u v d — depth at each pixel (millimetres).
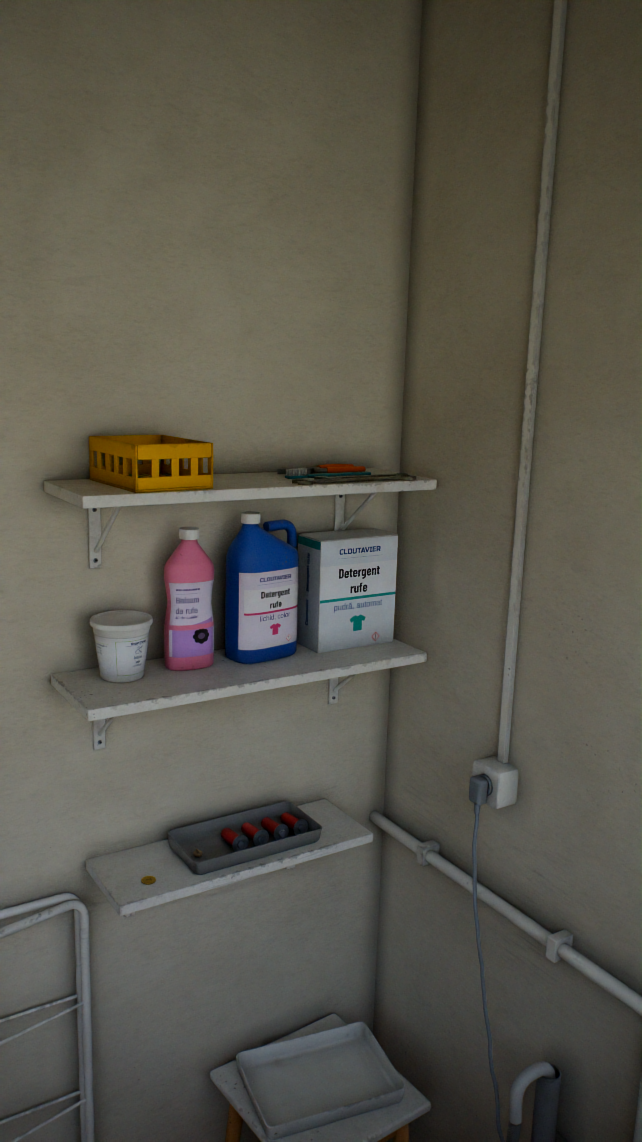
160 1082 1836
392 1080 1823
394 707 1940
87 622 1568
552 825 1582
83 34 1383
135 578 1598
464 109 1606
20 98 1355
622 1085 1501
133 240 1482
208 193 1532
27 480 1468
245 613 1609
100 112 1417
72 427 1489
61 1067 1711
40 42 1354
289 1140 1688
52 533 1506
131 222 1475
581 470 1458
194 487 1429
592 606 1464
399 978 2015
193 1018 1848
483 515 1657
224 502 1660
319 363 1707
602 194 1377
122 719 1637
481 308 1614
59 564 1522
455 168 1638
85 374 1484
